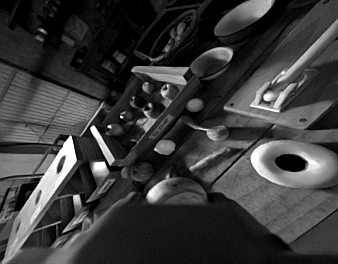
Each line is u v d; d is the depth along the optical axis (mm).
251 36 292
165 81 420
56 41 1901
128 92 467
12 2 1492
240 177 212
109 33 1871
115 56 2262
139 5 2108
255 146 214
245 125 234
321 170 141
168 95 330
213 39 366
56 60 2031
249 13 286
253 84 233
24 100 2139
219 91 294
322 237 221
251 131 225
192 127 283
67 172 325
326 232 220
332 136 166
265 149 177
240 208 59
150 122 402
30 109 2265
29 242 467
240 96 240
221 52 291
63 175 335
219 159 242
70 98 2540
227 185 219
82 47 2123
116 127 434
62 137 1710
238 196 204
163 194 71
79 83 2425
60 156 418
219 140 254
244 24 303
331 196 150
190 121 296
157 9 2015
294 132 190
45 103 2336
